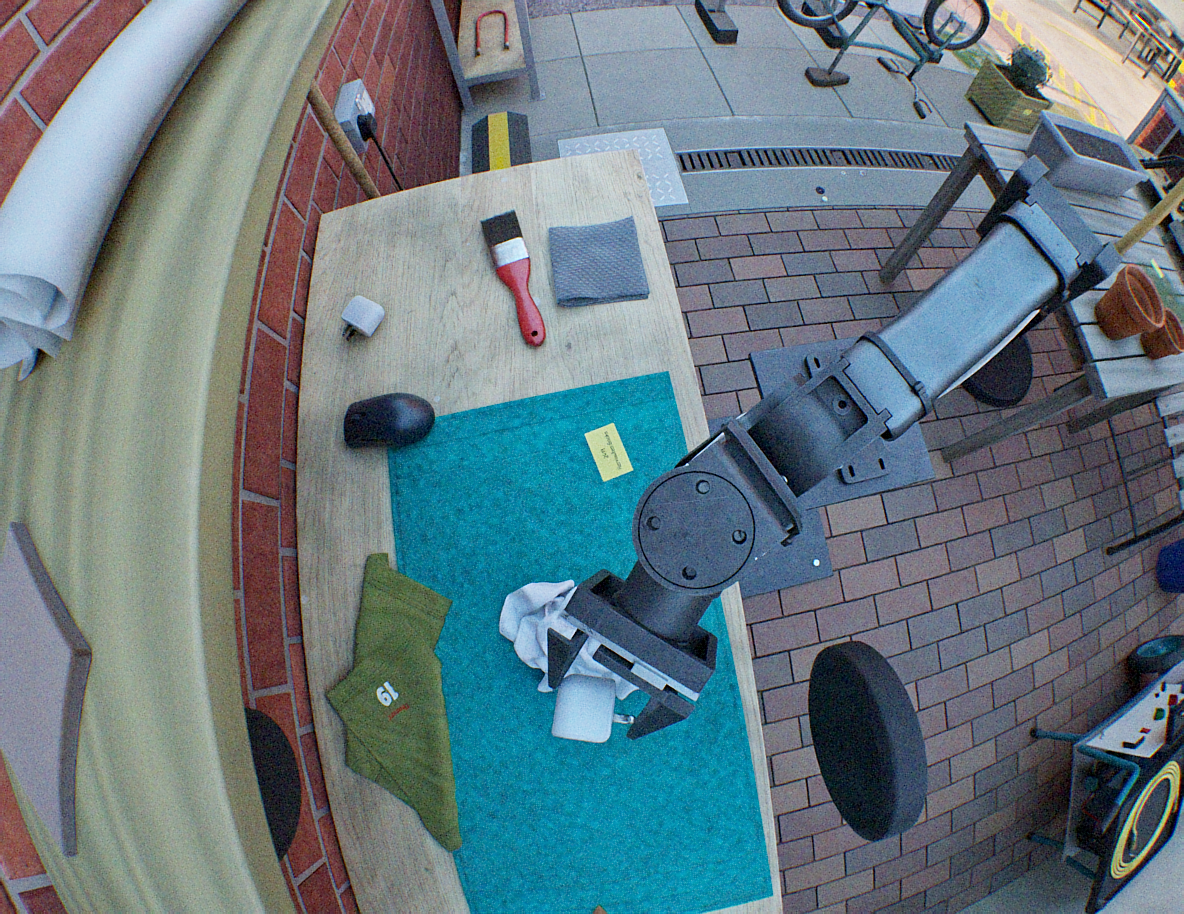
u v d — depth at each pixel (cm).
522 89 193.4
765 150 178.7
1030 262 21.6
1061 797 109.0
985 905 96.9
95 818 10.1
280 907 10.9
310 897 36.9
